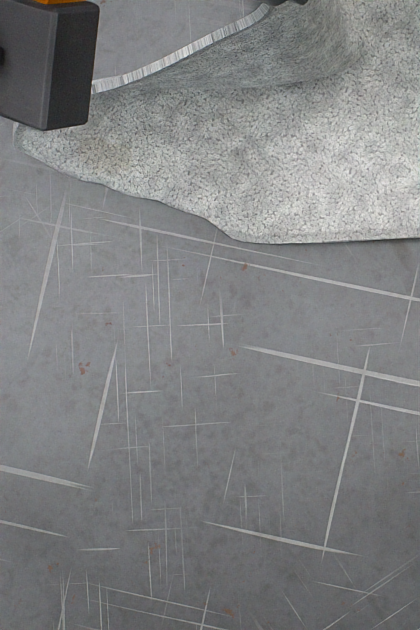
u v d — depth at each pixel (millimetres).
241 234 867
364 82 879
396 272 869
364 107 877
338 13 809
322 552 850
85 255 872
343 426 859
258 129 876
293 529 852
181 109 877
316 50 803
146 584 848
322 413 860
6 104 613
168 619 846
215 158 869
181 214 874
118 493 855
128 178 863
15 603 848
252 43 763
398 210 869
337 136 875
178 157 869
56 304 869
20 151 880
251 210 864
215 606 847
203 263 871
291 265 870
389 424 859
